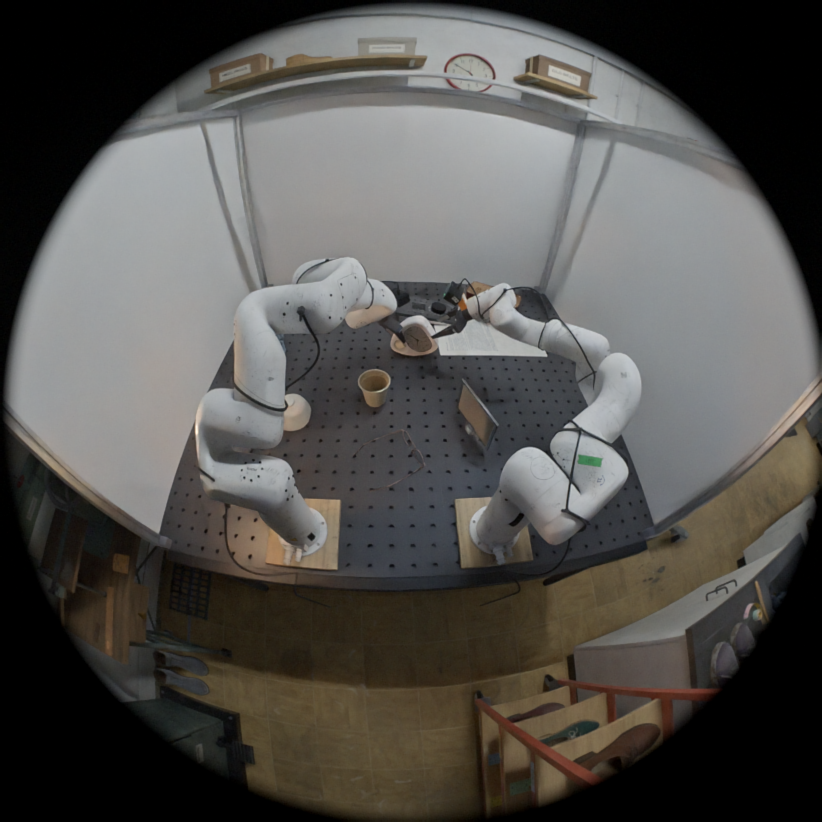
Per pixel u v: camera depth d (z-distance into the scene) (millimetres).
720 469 489
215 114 547
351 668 1079
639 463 829
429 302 1279
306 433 891
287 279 1400
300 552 636
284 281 1407
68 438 349
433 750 806
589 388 689
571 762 262
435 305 1237
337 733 842
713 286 469
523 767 475
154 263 590
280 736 779
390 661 1116
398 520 746
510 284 1481
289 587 1303
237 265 1104
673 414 679
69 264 287
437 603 1306
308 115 775
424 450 875
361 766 725
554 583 1355
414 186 1085
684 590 1213
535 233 1248
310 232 1220
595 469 460
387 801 583
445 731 879
